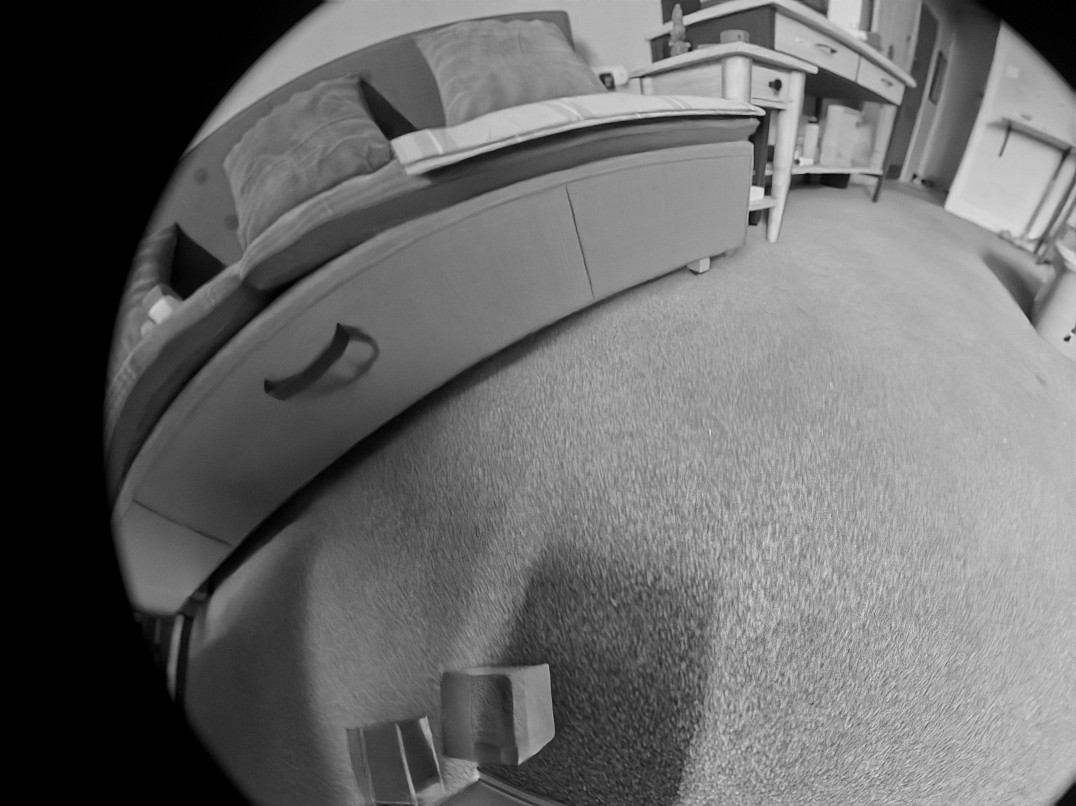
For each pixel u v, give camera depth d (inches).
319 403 12.32
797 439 16.20
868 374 18.73
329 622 11.29
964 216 57.29
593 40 23.18
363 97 11.92
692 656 10.57
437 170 9.62
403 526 15.05
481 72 13.88
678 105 12.87
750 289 26.51
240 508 10.57
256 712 6.70
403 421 20.63
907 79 26.80
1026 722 5.18
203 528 8.53
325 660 9.91
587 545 13.84
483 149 9.47
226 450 8.76
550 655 10.91
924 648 8.96
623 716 9.31
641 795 7.30
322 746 6.87
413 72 13.85
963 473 13.41
